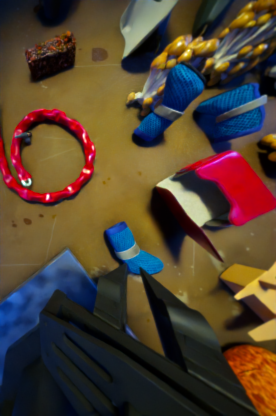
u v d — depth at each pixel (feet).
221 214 0.618
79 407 0.199
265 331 0.472
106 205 0.691
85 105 0.761
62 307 0.276
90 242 0.682
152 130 0.607
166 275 0.628
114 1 0.808
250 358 0.496
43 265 0.696
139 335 0.616
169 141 0.689
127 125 0.722
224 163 0.536
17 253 0.718
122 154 0.709
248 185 0.520
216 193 0.629
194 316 0.207
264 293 0.479
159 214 0.659
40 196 0.656
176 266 0.627
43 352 0.256
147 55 0.749
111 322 0.228
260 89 0.665
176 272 0.625
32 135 0.779
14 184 0.686
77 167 0.729
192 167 0.591
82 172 0.673
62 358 0.223
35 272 0.697
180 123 0.692
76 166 0.730
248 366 0.484
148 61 0.745
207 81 0.698
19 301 0.640
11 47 0.858
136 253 0.515
